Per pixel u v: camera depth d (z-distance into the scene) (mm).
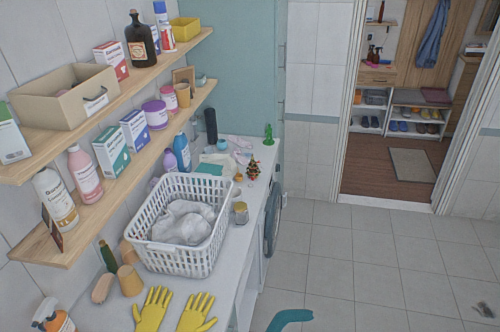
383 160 3527
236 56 1943
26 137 880
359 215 2859
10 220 951
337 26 2147
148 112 1458
